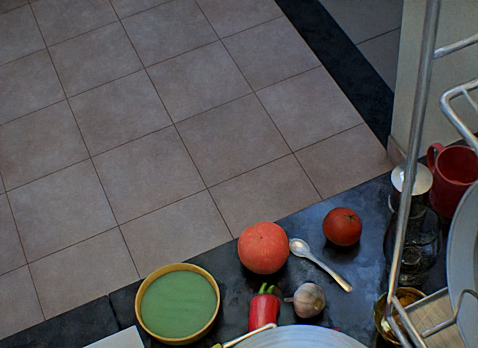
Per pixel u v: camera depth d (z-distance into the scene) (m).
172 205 2.337
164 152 2.467
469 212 0.739
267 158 2.413
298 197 2.311
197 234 2.264
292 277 1.199
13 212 2.377
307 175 2.358
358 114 2.488
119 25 2.868
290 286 1.190
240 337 0.928
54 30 2.890
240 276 1.209
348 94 2.545
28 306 2.166
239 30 2.786
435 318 0.833
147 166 2.439
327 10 2.809
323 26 2.758
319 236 1.240
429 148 1.248
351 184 2.321
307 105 2.532
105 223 2.319
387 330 1.127
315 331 0.868
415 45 1.908
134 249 2.252
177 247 2.243
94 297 2.165
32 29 2.907
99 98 2.644
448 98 0.543
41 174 2.461
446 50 0.520
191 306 1.161
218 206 2.318
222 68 2.675
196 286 1.180
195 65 2.697
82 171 2.452
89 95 2.657
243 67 2.668
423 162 1.310
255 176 2.374
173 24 2.841
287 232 1.251
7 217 2.368
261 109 2.541
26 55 2.819
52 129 2.576
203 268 1.224
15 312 2.158
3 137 2.577
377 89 2.547
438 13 0.482
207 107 2.569
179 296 1.176
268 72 2.642
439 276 1.174
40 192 2.416
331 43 2.701
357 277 1.188
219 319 1.166
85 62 2.762
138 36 2.820
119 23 2.875
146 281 1.180
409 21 1.887
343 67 2.624
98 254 2.253
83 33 2.861
